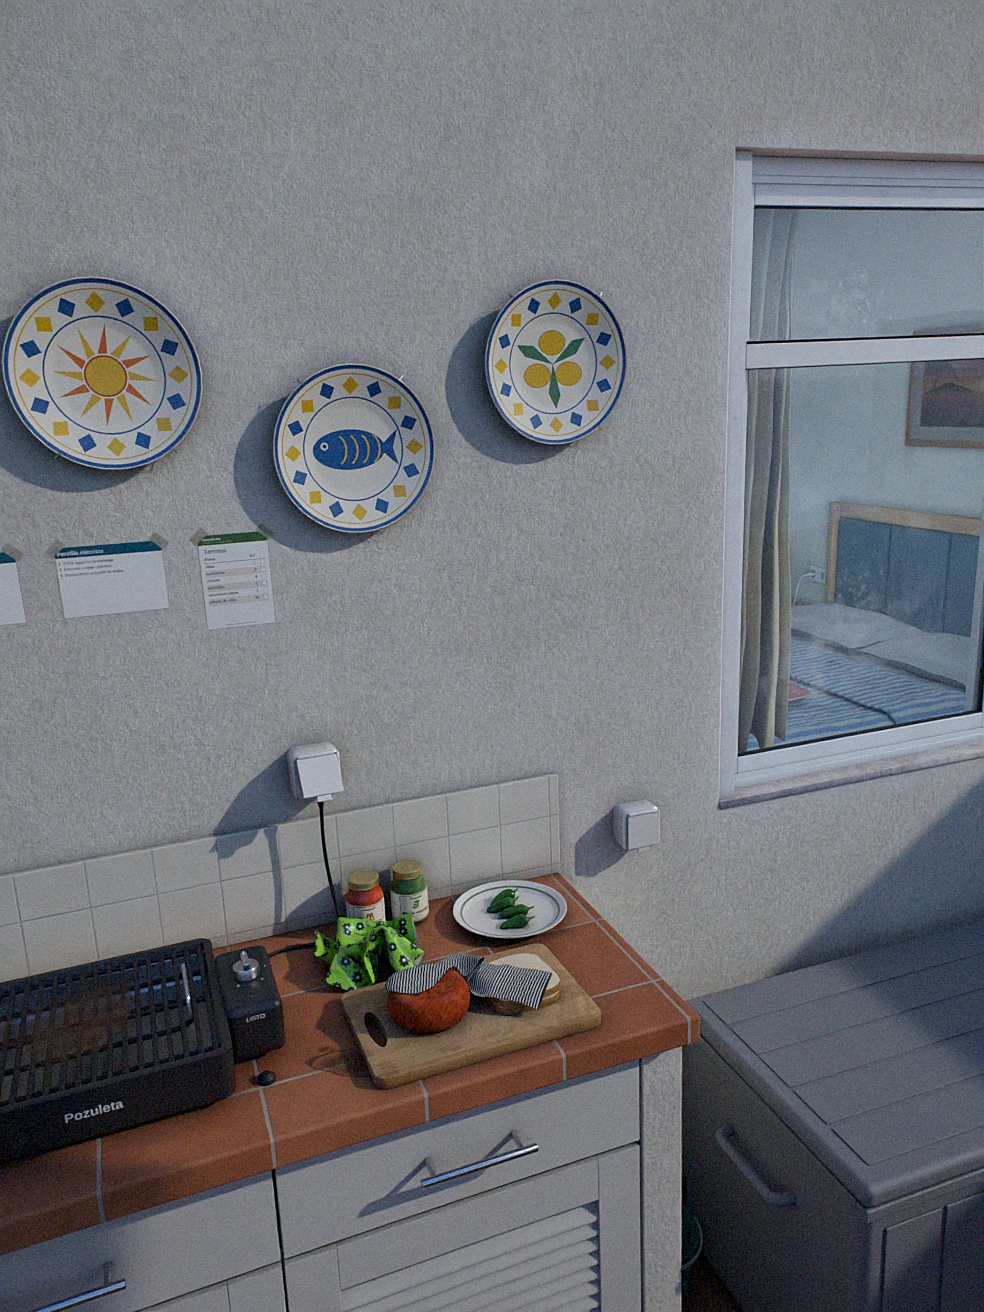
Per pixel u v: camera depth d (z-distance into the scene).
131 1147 1.261
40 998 1.443
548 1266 1.523
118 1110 1.266
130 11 1.365
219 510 1.550
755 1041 1.879
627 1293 1.590
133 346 1.449
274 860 1.701
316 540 1.614
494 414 1.672
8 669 1.496
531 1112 1.442
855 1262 1.602
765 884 2.123
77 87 1.363
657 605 1.871
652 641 1.885
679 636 1.904
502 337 1.622
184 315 1.470
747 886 2.107
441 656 1.738
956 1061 1.810
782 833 2.108
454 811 1.803
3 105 1.339
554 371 1.685
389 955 1.560
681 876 2.039
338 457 1.588
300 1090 1.347
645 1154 1.539
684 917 2.066
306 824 1.707
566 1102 1.461
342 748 1.712
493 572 1.737
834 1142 1.633
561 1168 1.493
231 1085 1.319
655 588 1.861
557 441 1.697
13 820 1.548
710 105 1.684
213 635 1.590
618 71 1.616
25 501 1.452
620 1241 1.560
